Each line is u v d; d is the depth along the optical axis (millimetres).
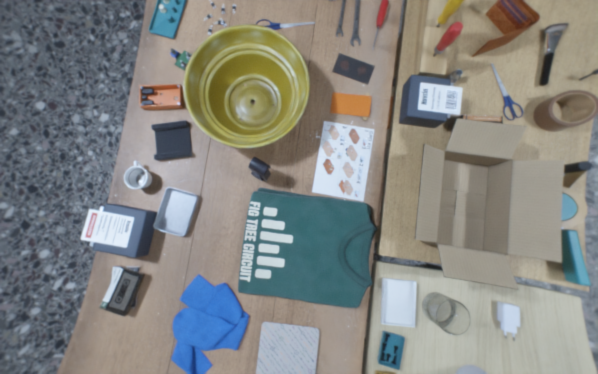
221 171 931
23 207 1699
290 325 870
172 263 901
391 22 985
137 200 922
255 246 878
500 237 855
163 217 913
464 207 936
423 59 918
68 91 1770
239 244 907
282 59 882
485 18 1006
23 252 1673
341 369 869
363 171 931
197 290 890
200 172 931
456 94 900
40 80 1776
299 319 884
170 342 877
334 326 881
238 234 910
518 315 896
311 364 858
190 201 918
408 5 1012
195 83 858
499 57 992
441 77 932
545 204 802
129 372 869
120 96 1768
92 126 1749
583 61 987
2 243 1679
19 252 1673
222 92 933
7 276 1661
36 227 1687
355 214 883
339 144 940
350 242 882
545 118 934
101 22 1816
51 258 1669
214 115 878
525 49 994
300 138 943
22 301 1647
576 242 883
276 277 864
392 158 956
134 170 898
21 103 1761
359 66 967
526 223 813
